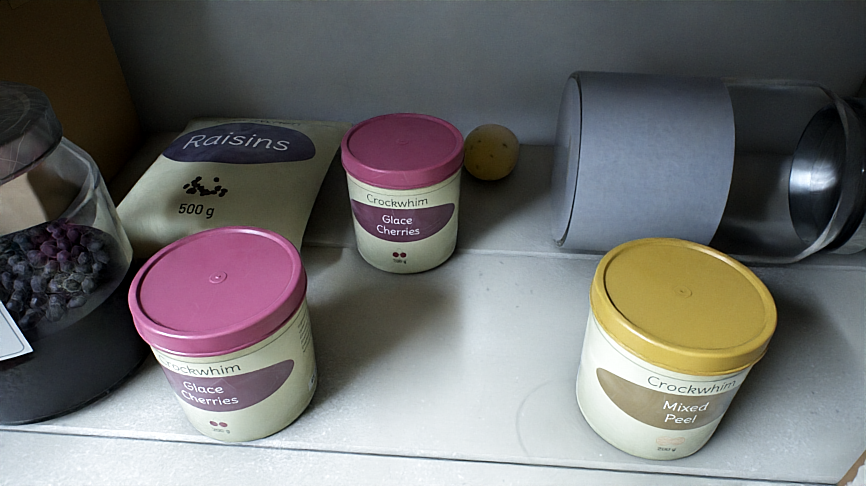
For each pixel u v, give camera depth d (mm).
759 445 298
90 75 462
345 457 293
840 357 343
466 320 367
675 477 284
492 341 353
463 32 509
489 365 339
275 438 302
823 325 363
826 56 499
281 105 566
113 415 313
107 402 319
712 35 495
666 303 260
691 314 255
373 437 302
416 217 367
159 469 288
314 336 357
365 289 389
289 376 287
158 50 540
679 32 496
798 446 297
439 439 301
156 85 563
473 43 515
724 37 496
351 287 391
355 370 336
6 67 376
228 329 247
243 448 297
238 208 396
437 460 292
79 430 307
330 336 357
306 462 291
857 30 484
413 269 396
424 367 338
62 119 430
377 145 370
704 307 258
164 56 544
